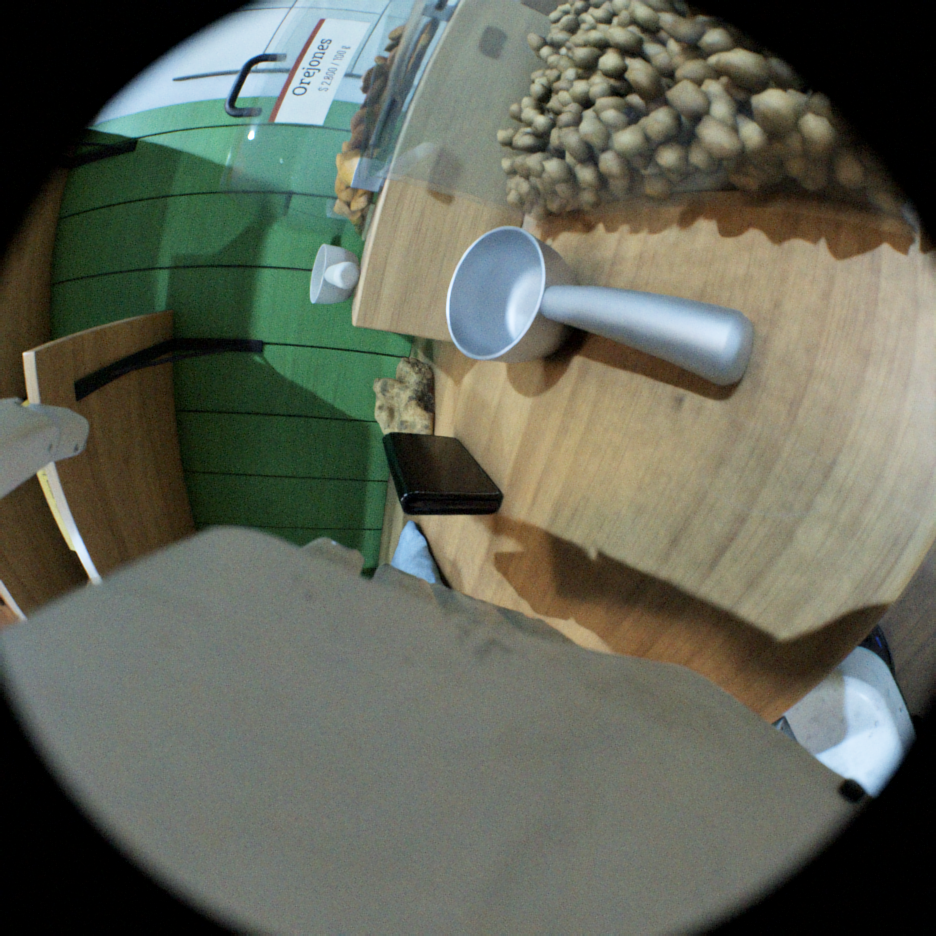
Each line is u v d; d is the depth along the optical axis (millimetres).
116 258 223
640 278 110
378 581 79
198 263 295
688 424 95
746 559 73
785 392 63
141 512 289
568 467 153
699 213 78
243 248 314
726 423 82
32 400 98
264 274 345
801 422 59
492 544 218
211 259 301
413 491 185
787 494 63
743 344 62
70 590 280
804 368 57
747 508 75
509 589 195
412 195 161
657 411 107
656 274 102
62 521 159
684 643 88
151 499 318
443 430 320
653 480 108
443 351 335
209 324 346
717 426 85
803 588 55
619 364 124
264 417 447
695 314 70
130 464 262
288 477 510
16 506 166
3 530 133
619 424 124
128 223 206
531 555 177
